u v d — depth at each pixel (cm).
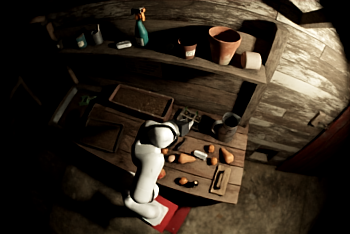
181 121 66.1
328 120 84.7
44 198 157.2
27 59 423.9
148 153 51.6
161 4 69.7
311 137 108.7
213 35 65.8
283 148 138.7
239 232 136.9
